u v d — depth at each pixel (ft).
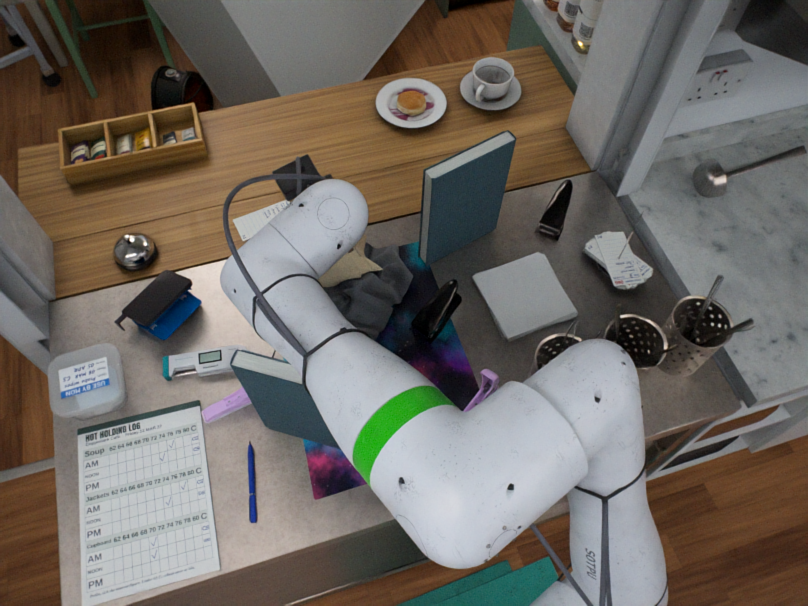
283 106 5.072
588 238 4.475
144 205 4.546
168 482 3.551
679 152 4.825
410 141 4.908
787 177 4.797
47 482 6.477
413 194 4.644
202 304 4.147
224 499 3.526
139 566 3.330
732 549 6.278
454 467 1.946
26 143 8.786
